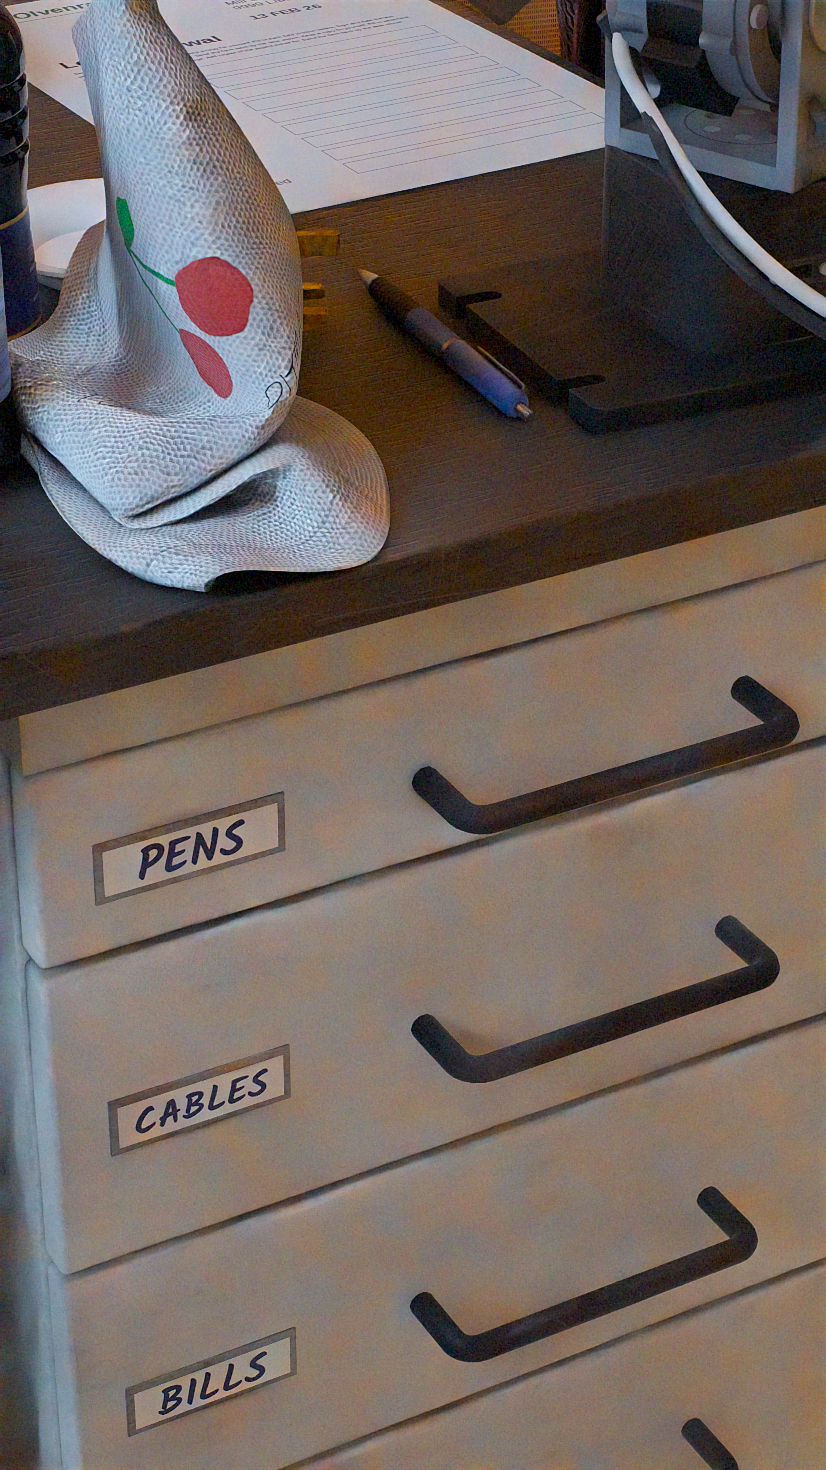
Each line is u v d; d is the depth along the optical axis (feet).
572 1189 3.755
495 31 4.538
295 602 3.043
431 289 3.683
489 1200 3.689
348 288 3.685
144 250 3.135
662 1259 3.903
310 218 3.883
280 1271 3.568
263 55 4.432
